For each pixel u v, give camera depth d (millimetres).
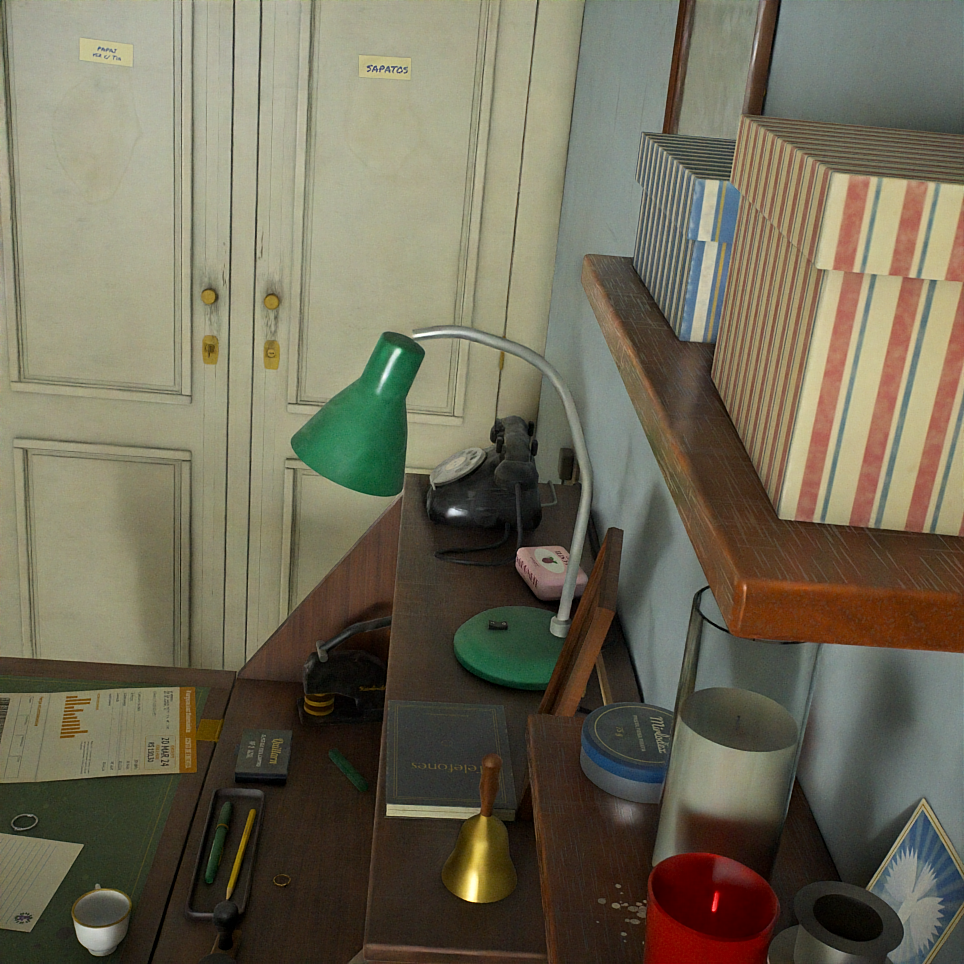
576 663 1011
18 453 2582
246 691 1838
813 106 857
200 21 2293
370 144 2377
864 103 755
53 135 2358
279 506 2651
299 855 1515
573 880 671
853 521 369
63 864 1464
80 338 2504
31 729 1704
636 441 1434
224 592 2733
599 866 684
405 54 2319
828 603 332
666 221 598
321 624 1841
